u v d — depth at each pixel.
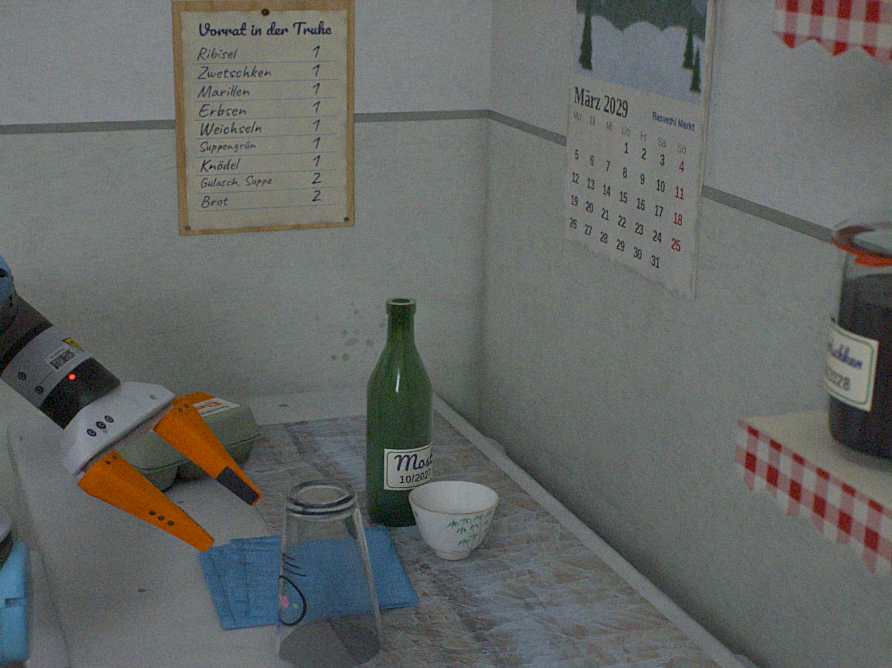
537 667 1.226
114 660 1.231
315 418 1.808
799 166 1.296
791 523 1.356
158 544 1.451
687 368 1.509
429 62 1.896
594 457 1.733
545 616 1.314
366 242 1.939
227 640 1.267
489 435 2.038
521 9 1.816
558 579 1.386
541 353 1.849
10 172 1.763
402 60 1.883
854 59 1.210
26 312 1.226
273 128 1.848
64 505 1.539
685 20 1.443
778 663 1.398
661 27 1.488
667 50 1.481
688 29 1.439
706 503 1.498
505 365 1.962
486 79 1.928
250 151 1.847
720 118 1.410
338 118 1.872
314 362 1.965
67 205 1.797
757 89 1.347
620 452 1.668
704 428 1.488
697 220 1.458
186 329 1.893
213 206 1.852
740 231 1.392
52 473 1.623
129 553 1.430
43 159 1.771
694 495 1.519
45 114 1.758
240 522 1.505
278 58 1.824
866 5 0.763
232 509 1.536
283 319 1.932
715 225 1.433
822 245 1.272
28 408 1.855
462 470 1.645
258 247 1.892
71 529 1.482
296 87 1.842
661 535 1.594
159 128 1.805
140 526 1.491
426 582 1.375
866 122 1.203
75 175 1.789
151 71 1.784
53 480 1.604
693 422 1.508
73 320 1.841
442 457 1.682
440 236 1.971
